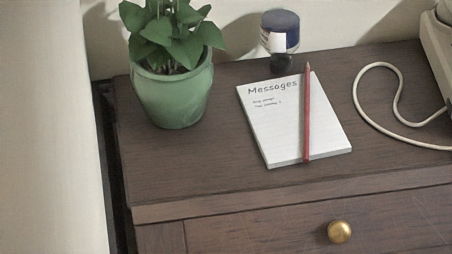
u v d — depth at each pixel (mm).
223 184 1288
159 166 1312
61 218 439
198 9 1307
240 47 1458
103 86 1453
